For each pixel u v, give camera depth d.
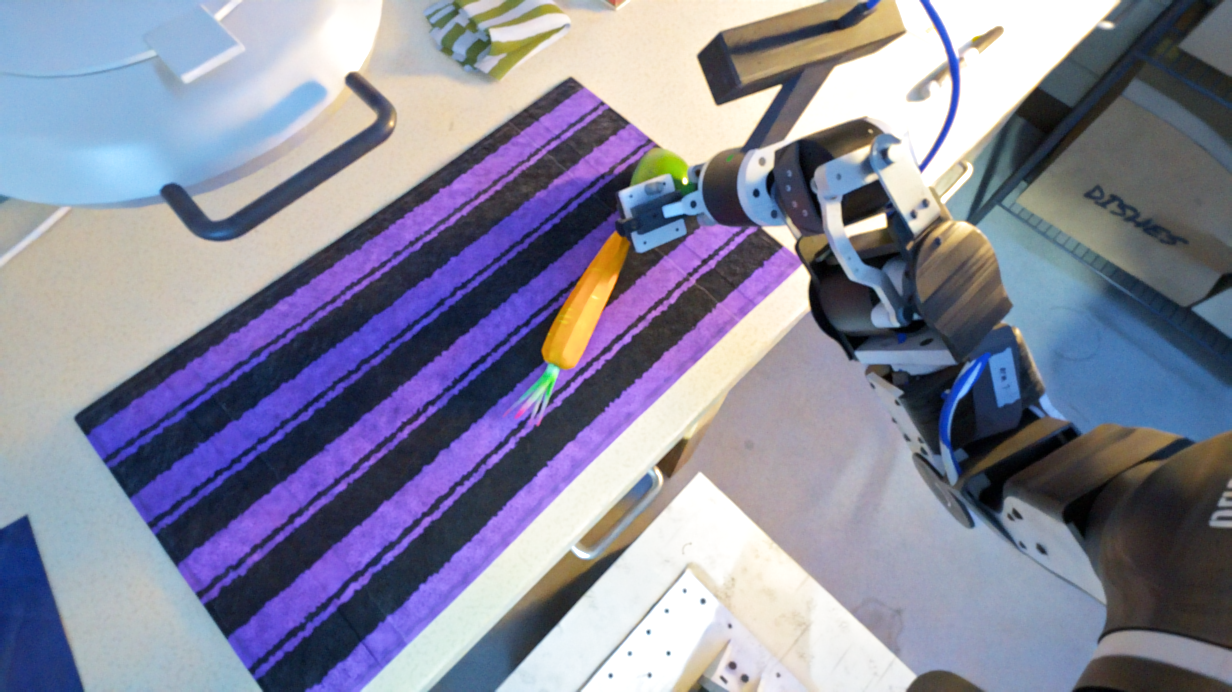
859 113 0.626
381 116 0.241
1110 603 0.211
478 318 0.524
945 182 1.484
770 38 0.322
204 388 0.496
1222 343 1.522
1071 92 1.665
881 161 0.325
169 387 0.496
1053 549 0.308
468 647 0.449
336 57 0.255
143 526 0.457
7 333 0.518
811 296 0.411
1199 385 1.477
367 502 0.462
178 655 0.424
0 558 0.446
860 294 0.375
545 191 0.578
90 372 0.505
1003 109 0.632
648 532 0.871
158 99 0.225
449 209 0.568
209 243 0.555
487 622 0.436
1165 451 0.267
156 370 0.502
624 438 0.489
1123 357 1.503
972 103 0.633
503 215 0.566
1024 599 1.282
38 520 0.458
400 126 0.612
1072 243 1.632
